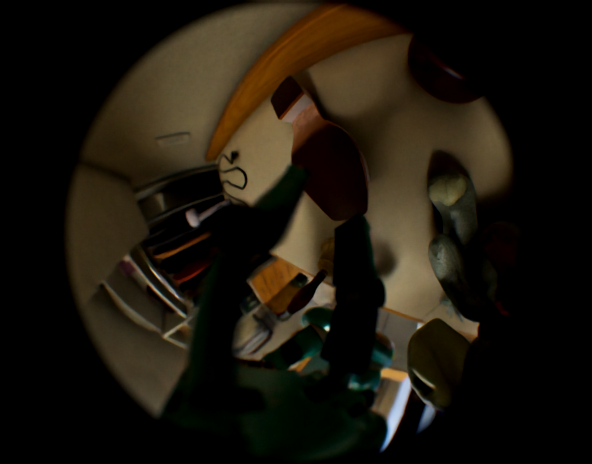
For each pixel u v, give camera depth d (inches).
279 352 11.04
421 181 3.34
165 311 25.16
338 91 3.50
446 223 2.50
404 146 3.21
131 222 7.31
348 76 2.60
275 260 56.66
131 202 7.70
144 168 8.15
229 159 15.68
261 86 4.59
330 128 3.53
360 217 2.46
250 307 51.87
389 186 4.68
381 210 5.54
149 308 17.60
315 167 4.54
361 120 3.88
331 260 7.57
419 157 2.93
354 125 4.27
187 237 24.63
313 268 12.49
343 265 2.25
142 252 15.74
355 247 2.21
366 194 3.61
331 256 7.83
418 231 4.28
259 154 10.36
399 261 5.66
